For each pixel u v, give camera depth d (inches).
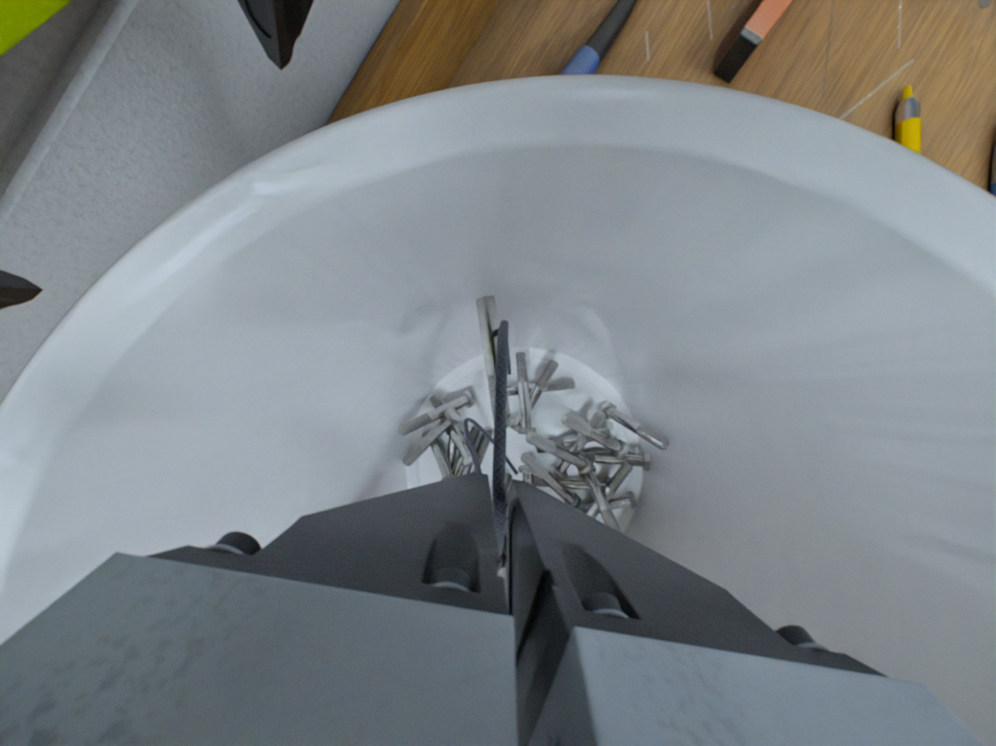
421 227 4.02
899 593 4.99
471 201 3.76
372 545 2.07
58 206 6.42
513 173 3.39
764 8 11.53
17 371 7.20
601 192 3.68
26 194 6.00
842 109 12.93
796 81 13.01
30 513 3.21
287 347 4.88
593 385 12.99
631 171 3.32
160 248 2.97
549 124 2.96
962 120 12.77
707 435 8.67
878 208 2.90
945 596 4.49
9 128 5.47
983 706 4.13
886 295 3.49
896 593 5.03
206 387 4.21
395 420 11.29
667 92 2.81
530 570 2.55
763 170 2.98
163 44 6.49
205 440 4.67
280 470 6.51
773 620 6.86
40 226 6.36
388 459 11.63
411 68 11.21
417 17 10.37
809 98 12.98
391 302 5.63
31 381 2.98
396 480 12.32
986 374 3.34
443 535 2.43
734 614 2.10
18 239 6.20
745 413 6.98
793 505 6.61
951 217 2.79
